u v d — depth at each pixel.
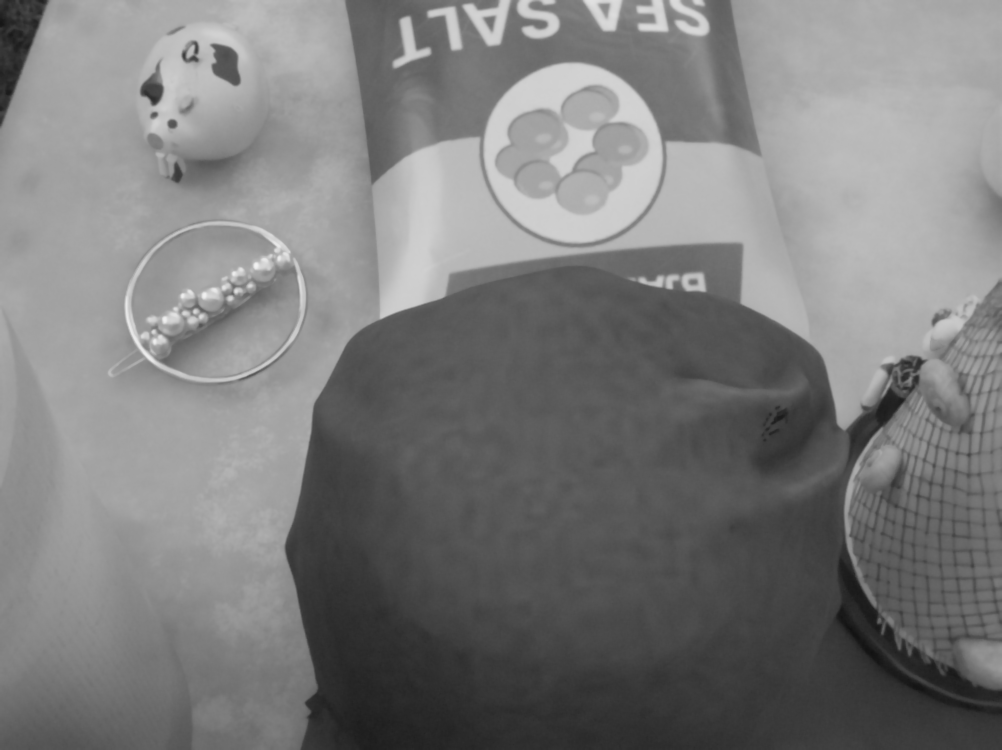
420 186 0.570
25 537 0.336
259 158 0.608
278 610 0.548
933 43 0.629
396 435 0.389
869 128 0.615
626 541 0.376
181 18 0.629
